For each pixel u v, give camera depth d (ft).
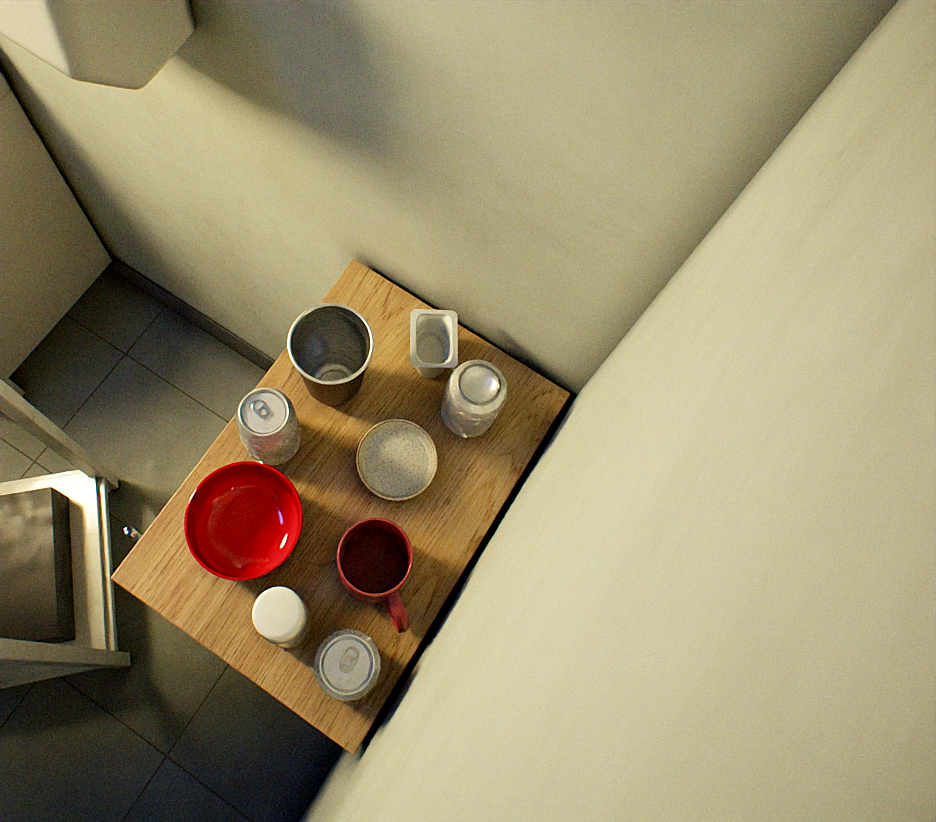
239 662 3.139
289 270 4.415
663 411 1.207
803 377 0.670
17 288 5.540
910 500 0.398
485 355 3.590
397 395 3.511
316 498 3.351
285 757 5.614
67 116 4.463
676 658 0.564
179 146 3.922
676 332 1.622
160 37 2.759
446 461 3.427
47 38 2.450
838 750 0.336
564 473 2.048
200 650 5.804
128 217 5.313
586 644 0.821
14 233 5.209
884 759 0.309
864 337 0.593
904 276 0.592
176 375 6.442
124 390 6.383
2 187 4.894
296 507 3.238
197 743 5.616
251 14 2.715
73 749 5.572
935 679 0.308
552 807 0.630
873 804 0.301
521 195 2.653
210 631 3.169
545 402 3.533
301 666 3.144
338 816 2.492
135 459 6.214
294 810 5.516
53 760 5.547
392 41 2.413
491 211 2.827
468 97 2.417
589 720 0.668
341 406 3.483
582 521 1.311
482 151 2.585
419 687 2.419
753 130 1.937
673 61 1.908
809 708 0.373
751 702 0.427
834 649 0.382
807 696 0.380
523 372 3.573
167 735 5.623
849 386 0.562
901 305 0.563
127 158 4.454
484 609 1.950
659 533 0.806
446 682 1.815
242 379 6.457
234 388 6.430
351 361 3.471
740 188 2.103
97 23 2.468
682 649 0.563
